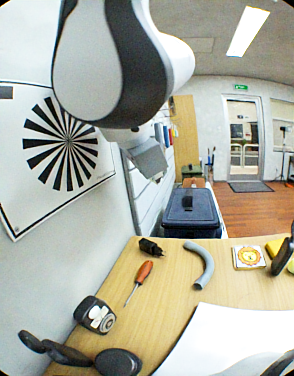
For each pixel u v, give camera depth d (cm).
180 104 139.8
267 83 186.4
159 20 71.2
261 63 125.1
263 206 183.0
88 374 6.0
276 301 14.8
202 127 276.0
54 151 19.0
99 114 8.4
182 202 65.0
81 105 7.8
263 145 253.6
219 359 7.6
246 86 205.9
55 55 5.5
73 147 23.0
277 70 125.9
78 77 6.1
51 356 5.1
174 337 14.8
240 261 28.5
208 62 168.5
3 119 10.2
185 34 96.2
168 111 137.9
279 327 8.3
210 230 48.3
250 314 14.2
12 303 8.7
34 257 14.9
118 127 10.8
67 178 22.0
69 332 15.0
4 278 9.4
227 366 5.6
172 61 7.3
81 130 24.6
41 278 14.9
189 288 25.6
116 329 17.2
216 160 294.3
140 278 28.3
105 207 34.2
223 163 292.2
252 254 29.2
